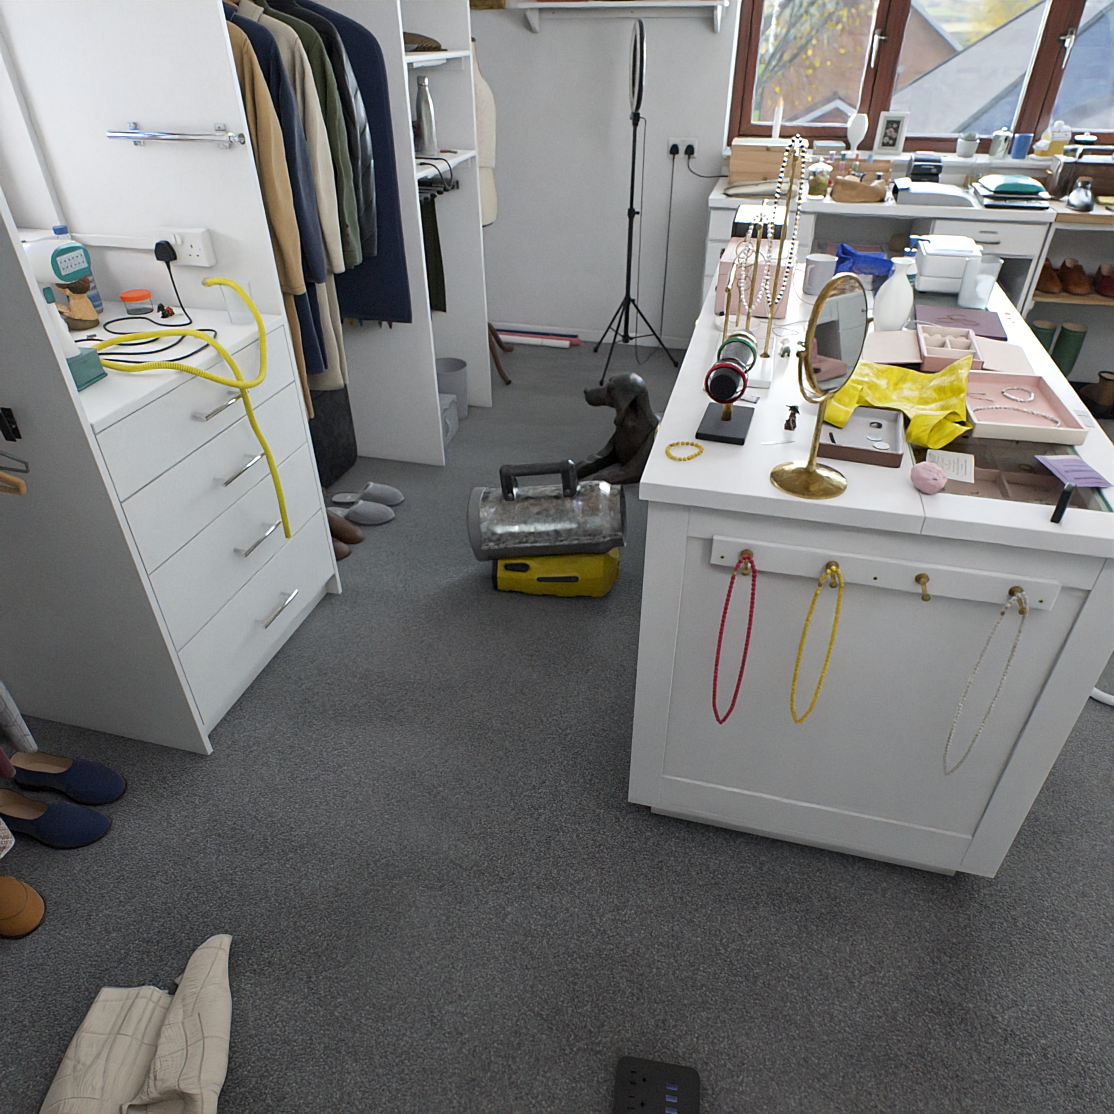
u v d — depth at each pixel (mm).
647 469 1328
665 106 3820
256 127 1930
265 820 1835
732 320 1964
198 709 1933
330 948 1581
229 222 1932
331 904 1660
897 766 1524
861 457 1335
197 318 2017
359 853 1761
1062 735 1376
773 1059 1408
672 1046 1427
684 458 1349
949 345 1733
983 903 1654
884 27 3620
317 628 2415
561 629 2405
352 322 2947
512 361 4298
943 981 1521
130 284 2104
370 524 2895
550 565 2449
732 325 1934
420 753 2001
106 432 1534
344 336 3071
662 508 1329
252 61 1865
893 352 1742
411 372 3083
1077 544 1163
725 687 1524
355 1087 1375
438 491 3115
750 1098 1358
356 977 1533
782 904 1655
